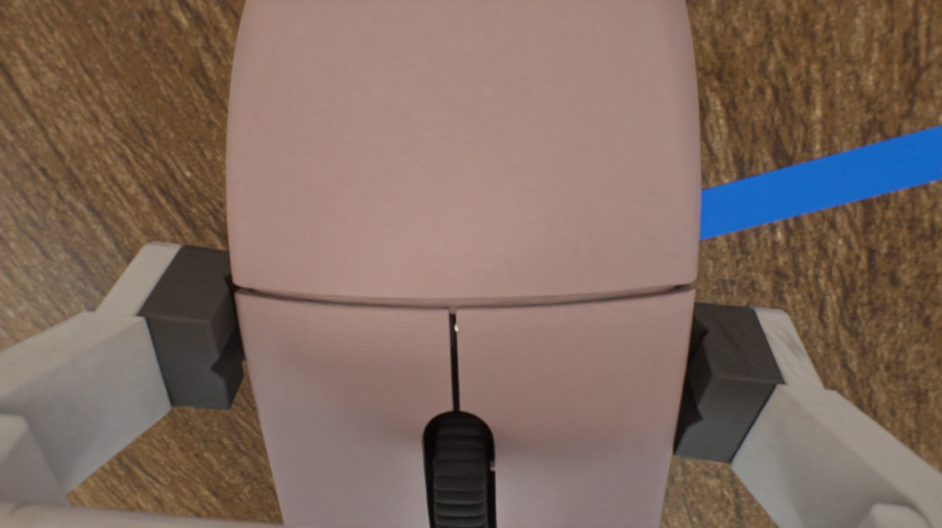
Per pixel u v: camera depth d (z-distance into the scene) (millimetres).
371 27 78
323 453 89
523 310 78
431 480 94
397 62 76
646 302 81
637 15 79
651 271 80
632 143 78
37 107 152
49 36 143
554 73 76
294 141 80
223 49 143
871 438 79
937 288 165
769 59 138
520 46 76
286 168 80
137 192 163
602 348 81
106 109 152
